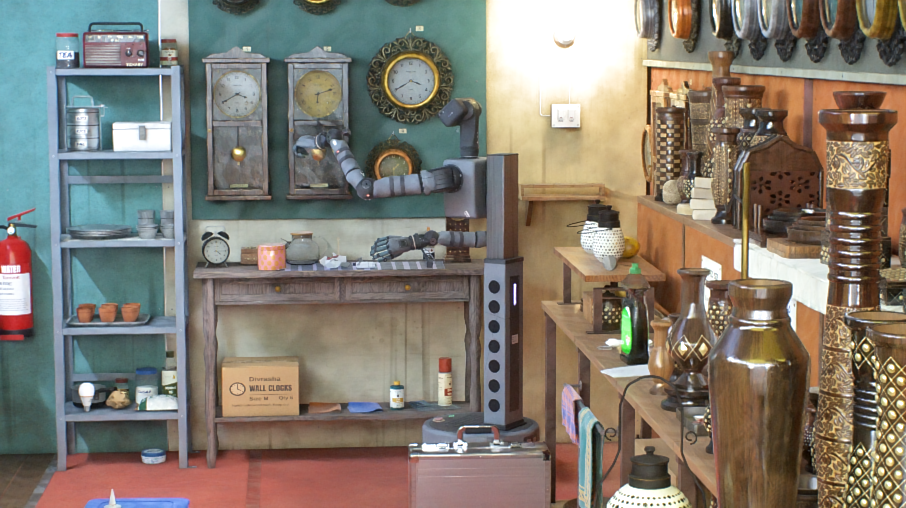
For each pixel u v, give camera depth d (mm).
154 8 7347
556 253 6056
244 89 7327
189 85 7394
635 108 7558
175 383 7416
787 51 5292
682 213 5489
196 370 7530
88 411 7266
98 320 7353
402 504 6690
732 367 3003
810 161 4911
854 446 2963
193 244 7470
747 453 3016
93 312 7334
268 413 7273
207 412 7226
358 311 7559
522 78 7505
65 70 7045
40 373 7478
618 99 7548
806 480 3408
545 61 7505
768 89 5673
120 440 7537
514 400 6950
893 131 4489
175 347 7512
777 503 3032
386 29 7422
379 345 7583
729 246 4871
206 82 7272
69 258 7422
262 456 7466
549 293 7618
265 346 7543
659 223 5810
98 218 7425
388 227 7529
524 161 7545
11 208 7391
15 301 7266
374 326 7572
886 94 4123
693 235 5313
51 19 7318
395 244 7143
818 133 5135
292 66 7291
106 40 7138
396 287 7248
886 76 4421
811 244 4386
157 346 7505
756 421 3001
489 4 7458
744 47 5905
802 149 4902
